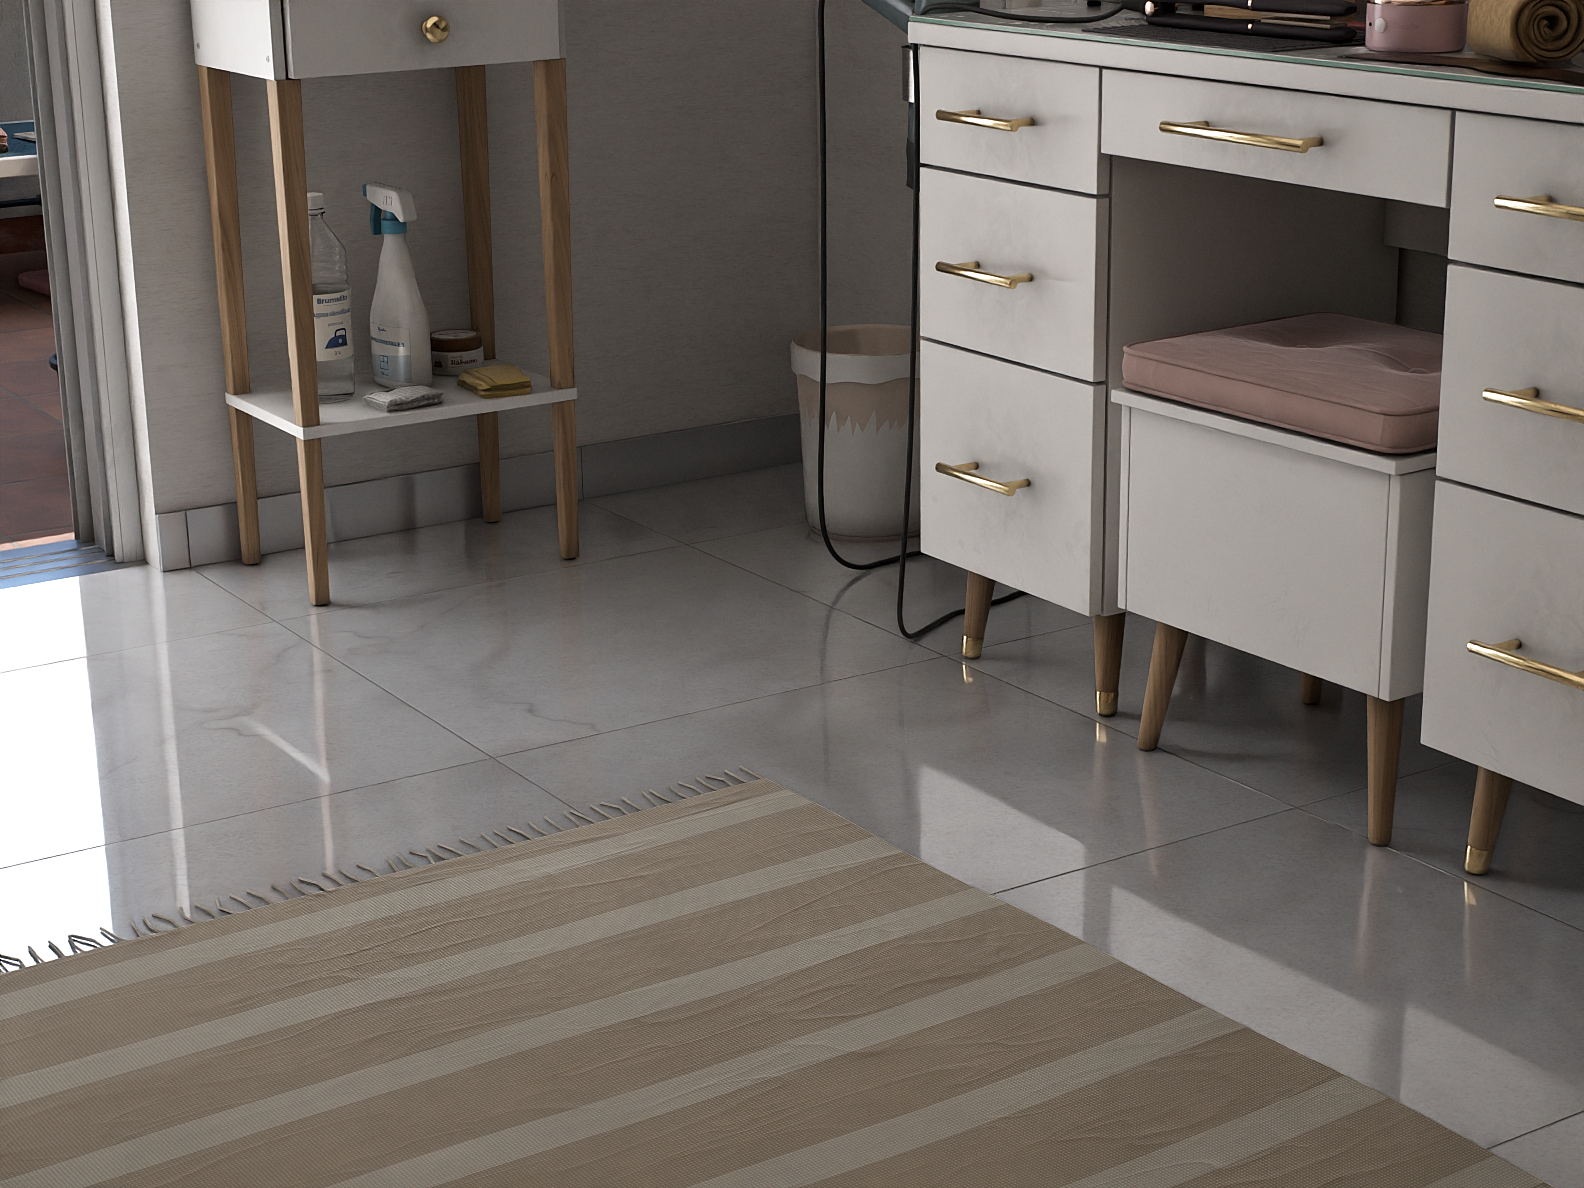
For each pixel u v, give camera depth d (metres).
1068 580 2.946
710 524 3.817
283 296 3.638
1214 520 2.716
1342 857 2.608
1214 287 2.908
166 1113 2.129
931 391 3.105
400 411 3.465
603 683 3.149
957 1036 2.238
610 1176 2.022
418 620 3.399
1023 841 2.660
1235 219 2.901
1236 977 2.352
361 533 3.776
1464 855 2.567
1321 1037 2.237
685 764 2.884
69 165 3.537
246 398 3.554
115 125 3.476
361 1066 2.203
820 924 2.462
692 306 3.997
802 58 3.998
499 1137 2.083
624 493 3.992
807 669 3.187
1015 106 2.880
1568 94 2.234
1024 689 3.104
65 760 2.927
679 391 4.020
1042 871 2.586
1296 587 2.636
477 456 3.859
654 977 2.357
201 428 3.618
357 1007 2.309
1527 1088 2.145
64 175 3.593
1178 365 2.704
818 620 3.372
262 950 2.426
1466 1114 2.105
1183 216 2.860
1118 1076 2.164
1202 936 2.436
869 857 2.615
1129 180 2.808
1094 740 2.936
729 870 2.586
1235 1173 2.012
